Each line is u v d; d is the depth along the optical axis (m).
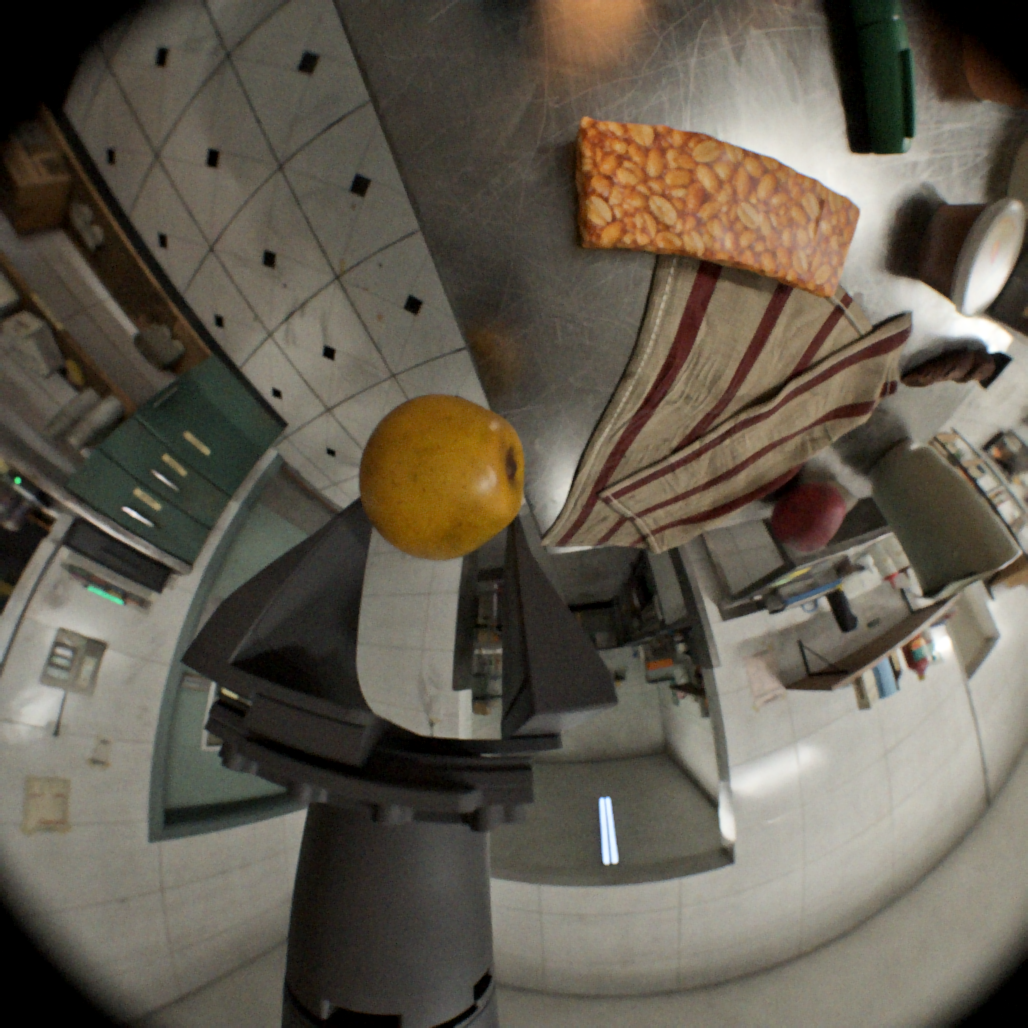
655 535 0.246
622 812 1.560
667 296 0.071
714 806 1.219
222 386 0.485
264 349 0.557
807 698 0.616
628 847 1.022
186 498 0.392
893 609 0.584
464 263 0.062
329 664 0.064
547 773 2.761
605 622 4.423
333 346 0.658
